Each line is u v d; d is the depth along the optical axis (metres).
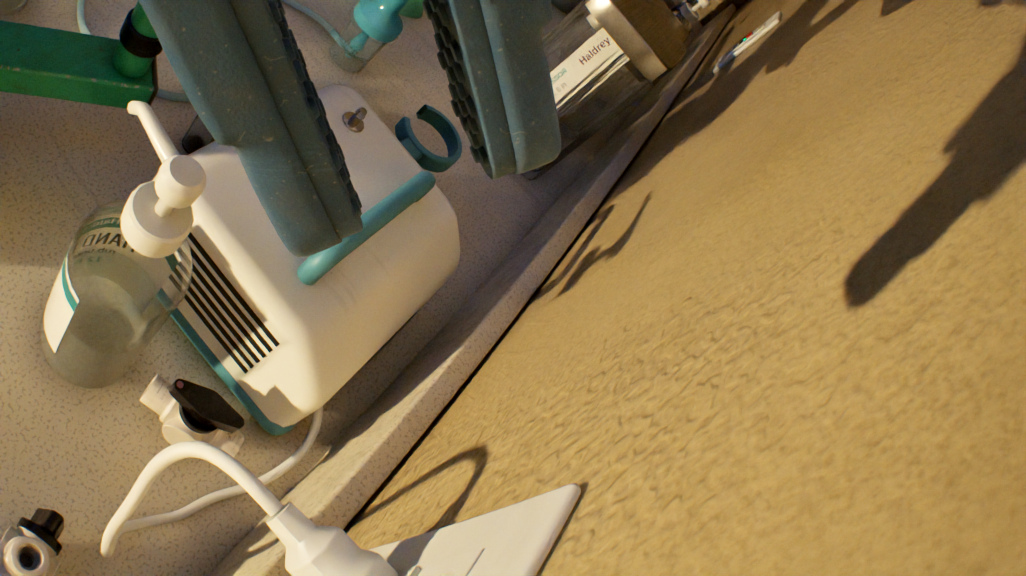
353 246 0.415
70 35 0.413
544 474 0.250
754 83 0.598
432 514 0.295
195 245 0.406
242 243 0.403
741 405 0.187
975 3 0.273
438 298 0.629
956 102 0.217
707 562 0.138
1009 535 0.076
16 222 0.424
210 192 0.406
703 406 0.204
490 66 0.086
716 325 0.248
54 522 0.304
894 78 0.299
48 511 0.309
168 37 0.072
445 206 0.527
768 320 0.217
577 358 0.342
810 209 0.264
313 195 0.090
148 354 0.443
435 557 0.237
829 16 0.572
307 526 0.237
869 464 0.122
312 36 0.705
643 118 0.862
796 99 0.429
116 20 0.559
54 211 0.447
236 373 0.442
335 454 0.454
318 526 0.239
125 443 0.403
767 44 0.733
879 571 0.095
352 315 0.432
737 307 0.246
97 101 0.427
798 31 0.640
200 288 0.421
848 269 0.199
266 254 0.410
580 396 0.294
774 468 0.149
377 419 0.459
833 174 0.273
